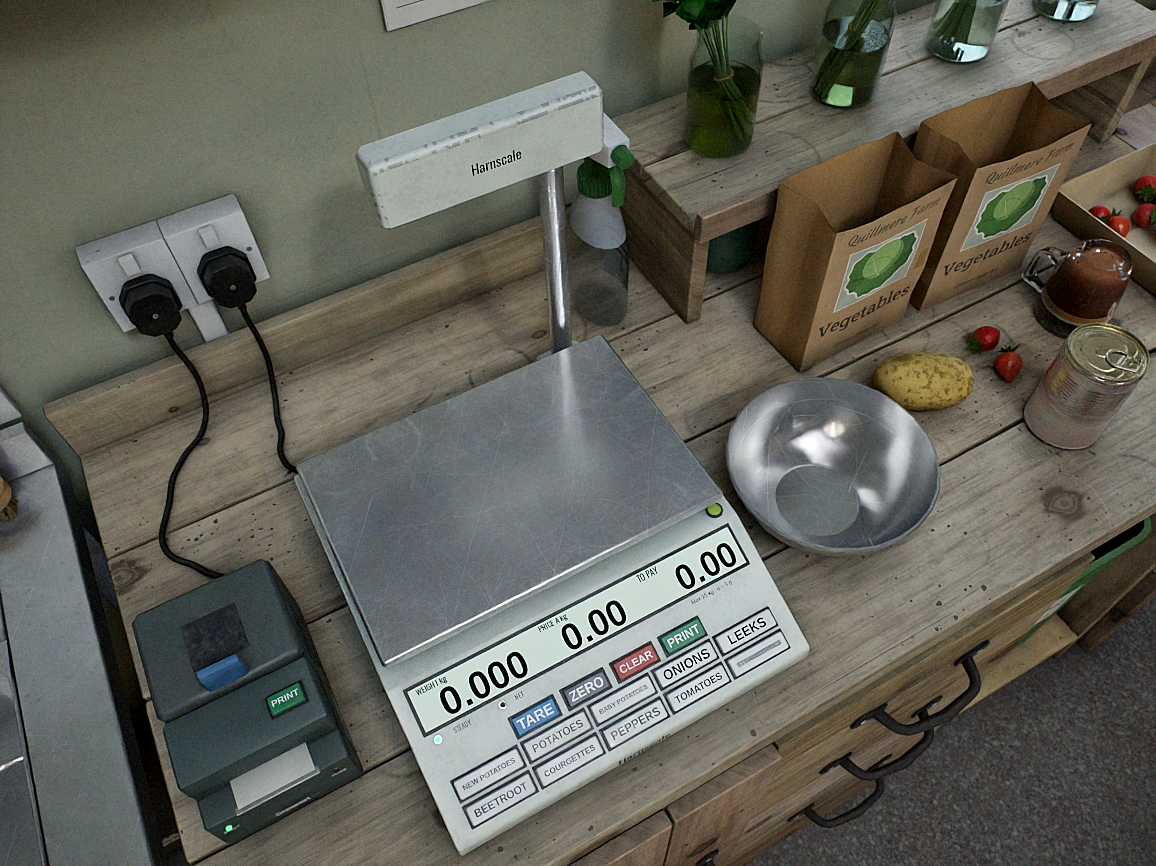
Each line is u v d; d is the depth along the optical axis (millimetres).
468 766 697
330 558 773
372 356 1011
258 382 988
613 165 839
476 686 713
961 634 873
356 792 735
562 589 750
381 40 810
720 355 997
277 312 974
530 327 1030
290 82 797
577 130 701
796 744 843
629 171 991
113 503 906
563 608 741
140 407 933
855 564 843
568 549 749
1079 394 850
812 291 893
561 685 724
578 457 803
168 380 926
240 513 895
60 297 837
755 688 777
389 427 828
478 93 900
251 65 770
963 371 903
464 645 723
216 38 740
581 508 772
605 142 824
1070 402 863
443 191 680
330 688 770
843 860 1517
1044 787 1576
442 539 758
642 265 1065
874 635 802
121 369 928
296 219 902
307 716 674
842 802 1456
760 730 755
